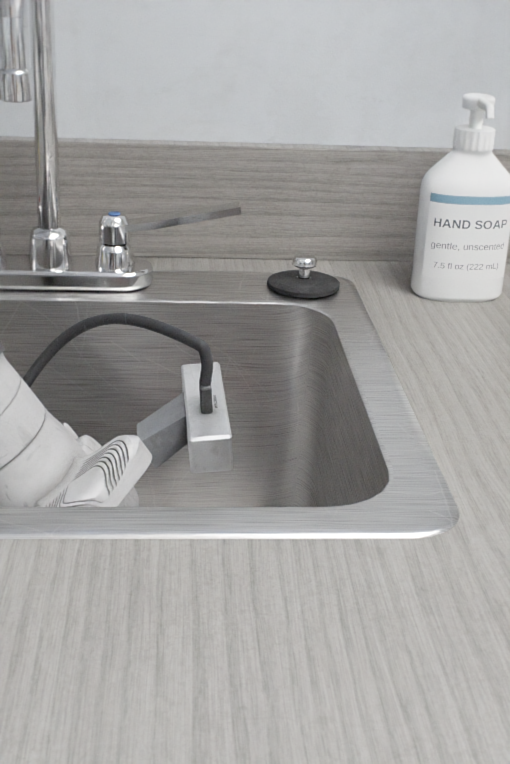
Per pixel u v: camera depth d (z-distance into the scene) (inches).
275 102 36.58
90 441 30.10
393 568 20.47
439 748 16.12
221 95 36.37
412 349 30.74
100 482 24.78
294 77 36.29
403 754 15.97
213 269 36.71
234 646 18.13
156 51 35.65
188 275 35.81
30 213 36.74
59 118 36.31
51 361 33.91
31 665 17.48
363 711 16.79
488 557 20.96
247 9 35.32
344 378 30.10
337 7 35.48
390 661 17.94
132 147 36.08
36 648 17.88
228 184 36.80
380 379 28.53
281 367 34.45
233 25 35.49
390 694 17.18
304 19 35.56
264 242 37.71
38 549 20.58
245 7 35.29
